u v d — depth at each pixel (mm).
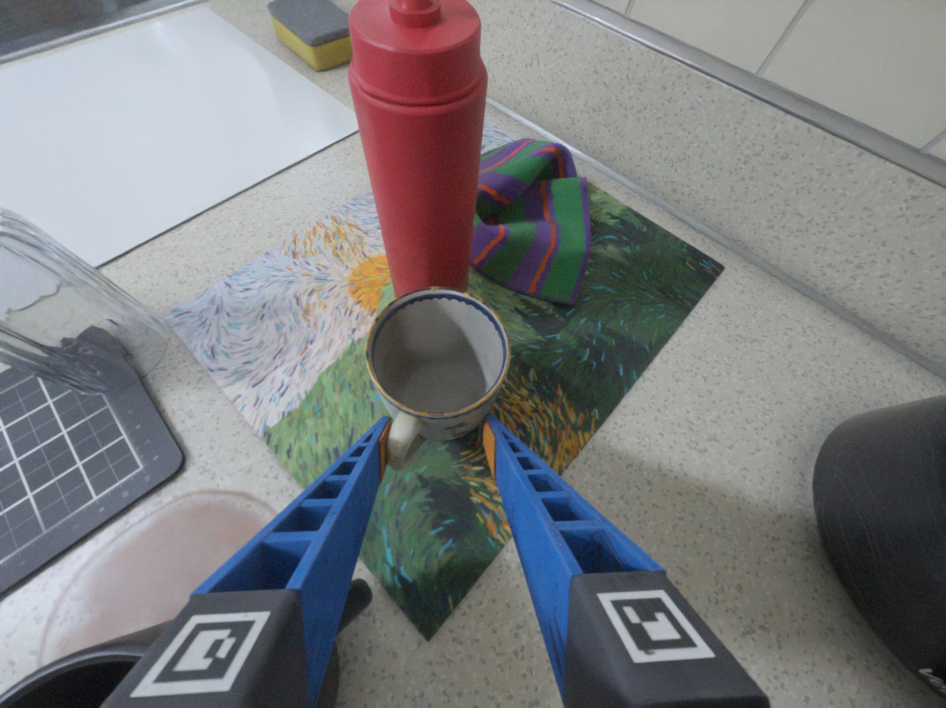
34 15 610
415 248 185
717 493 227
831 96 236
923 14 195
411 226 172
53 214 294
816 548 216
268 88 384
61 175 313
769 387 262
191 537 201
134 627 182
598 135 340
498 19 336
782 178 266
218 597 62
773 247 299
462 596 194
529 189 311
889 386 268
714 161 289
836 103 237
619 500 222
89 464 211
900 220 238
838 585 208
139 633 111
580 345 267
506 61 357
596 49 296
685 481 229
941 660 166
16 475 206
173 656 51
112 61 391
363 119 136
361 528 114
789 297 300
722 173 291
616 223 325
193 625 56
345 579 94
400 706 175
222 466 218
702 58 263
